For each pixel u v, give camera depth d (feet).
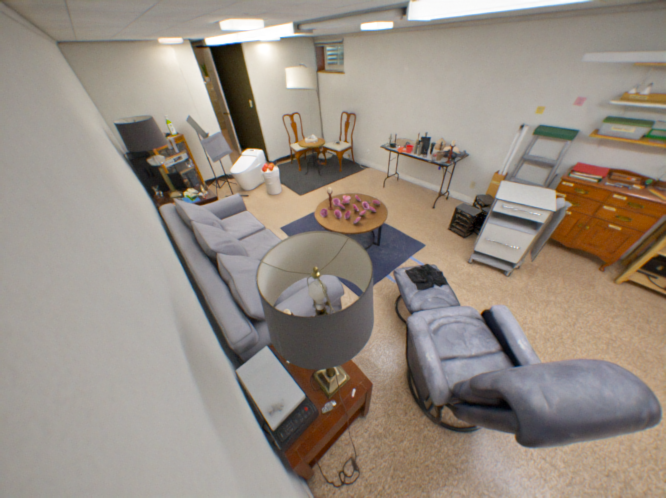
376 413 5.421
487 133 10.268
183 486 0.964
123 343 1.157
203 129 13.441
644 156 7.354
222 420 1.964
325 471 4.713
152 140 8.233
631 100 6.724
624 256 8.710
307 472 4.158
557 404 2.495
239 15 4.868
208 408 1.802
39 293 0.815
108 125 10.938
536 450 4.829
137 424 0.912
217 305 4.986
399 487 4.502
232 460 1.658
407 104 12.419
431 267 7.117
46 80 3.115
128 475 0.733
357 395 4.080
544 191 7.221
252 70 13.624
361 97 14.438
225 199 9.524
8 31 2.639
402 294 6.539
